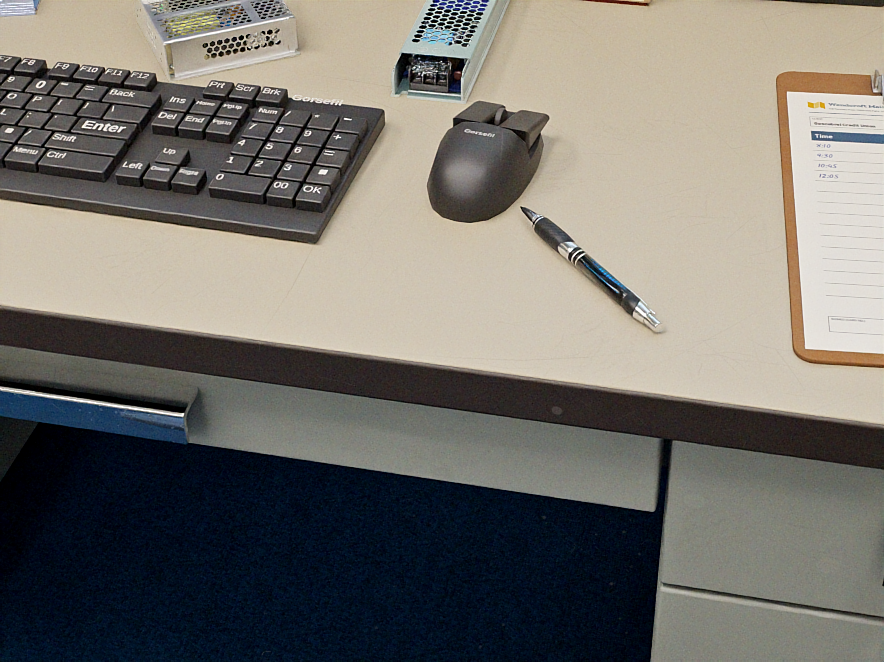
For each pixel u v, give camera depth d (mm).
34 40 1183
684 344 888
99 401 955
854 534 913
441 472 959
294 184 989
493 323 907
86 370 977
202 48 1128
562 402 874
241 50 1152
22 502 1861
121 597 1742
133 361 932
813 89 1097
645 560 1768
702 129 1065
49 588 1754
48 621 1717
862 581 934
